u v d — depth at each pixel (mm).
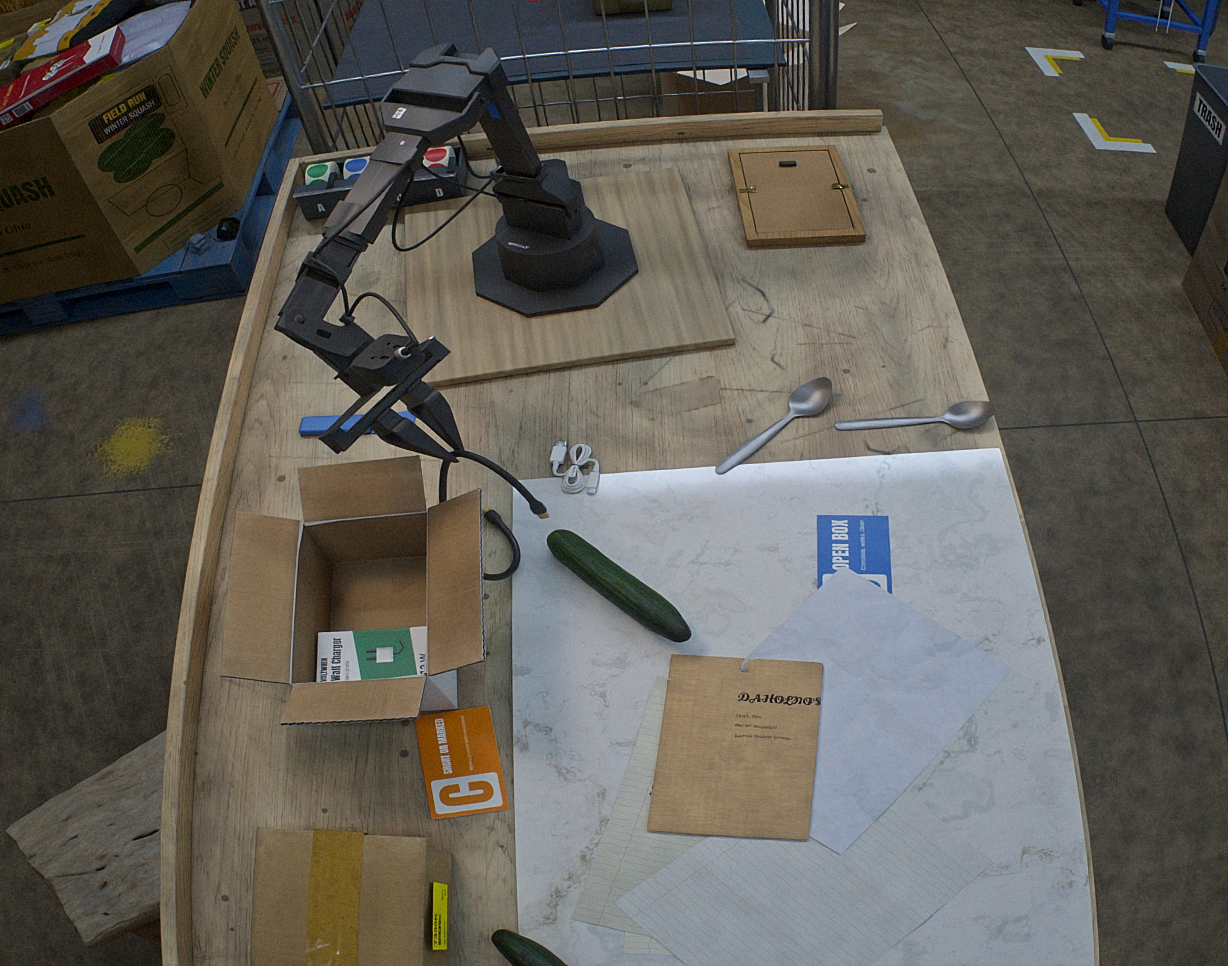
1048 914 893
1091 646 1933
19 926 1715
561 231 1307
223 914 955
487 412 1290
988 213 2622
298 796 1031
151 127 2244
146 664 2067
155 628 2114
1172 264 2490
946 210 2635
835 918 918
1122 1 3370
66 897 1394
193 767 1050
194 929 945
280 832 913
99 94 2054
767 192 1457
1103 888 1652
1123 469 2152
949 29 3187
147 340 2600
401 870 888
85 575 2203
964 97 2935
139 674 2054
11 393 2553
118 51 2126
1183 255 2508
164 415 2445
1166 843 1682
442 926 909
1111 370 2304
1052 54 3089
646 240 1419
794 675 1064
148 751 1536
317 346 962
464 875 975
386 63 1610
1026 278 2481
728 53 1545
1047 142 2794
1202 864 1642
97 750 1957
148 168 2328
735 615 1112
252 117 2699
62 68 2098
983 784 982
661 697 1065
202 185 2500
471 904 957
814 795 992
